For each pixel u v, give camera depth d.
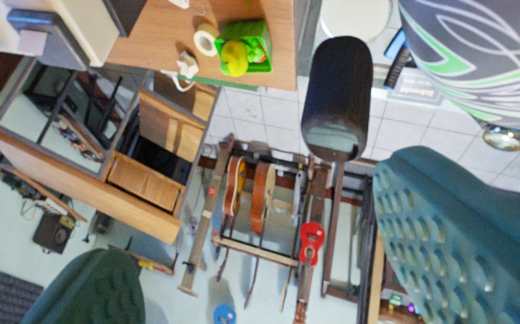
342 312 2.525
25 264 2.373
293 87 0.689
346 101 0.478
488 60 0.222
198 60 0.715
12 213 2.218
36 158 1.468
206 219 2.679
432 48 0.263
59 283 0.051
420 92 0.566
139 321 0.065
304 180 2.654
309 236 2.381
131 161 1.635
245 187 3.098
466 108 0.286
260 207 2.572
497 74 0.224
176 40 0.686
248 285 2.716
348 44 0.523
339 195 2.343
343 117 0.471
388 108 1.960
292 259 2.571
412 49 0.302
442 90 0.294
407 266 0.054
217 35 0.629
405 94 0.581
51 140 2.454
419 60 0.298
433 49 0.262
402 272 0.055
